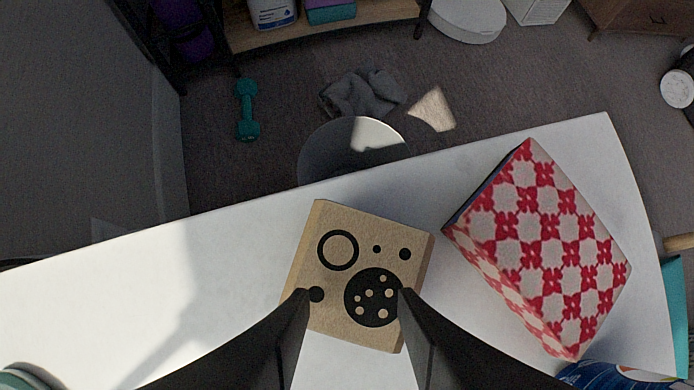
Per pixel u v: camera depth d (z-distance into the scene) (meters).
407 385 0.143
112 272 0.153
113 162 0.556
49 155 0.357
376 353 0.148
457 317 0.153
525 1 1.027
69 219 0.384
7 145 0.268
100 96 0.530
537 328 0.137
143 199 0.661
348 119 0.706
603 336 0.147
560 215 0.140
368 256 0.124
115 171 0.558
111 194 0.528
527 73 1.069
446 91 1.030
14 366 0.130
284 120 0.990
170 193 0.797
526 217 0.139
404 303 0.096
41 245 0.308
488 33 1.006
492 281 0.148
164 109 0.860
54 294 0.147
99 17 0.526
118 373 0.138
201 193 0.926
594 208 0.169
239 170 0.946
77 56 0.446
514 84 1.052
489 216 0.139
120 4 0.568
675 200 0.955
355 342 0.115
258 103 1.004
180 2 0.686
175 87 0.952
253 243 0.161
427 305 0.087
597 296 0.129
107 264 0.154
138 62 0.733
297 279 0.121
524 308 0.136
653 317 0.149
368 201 0.167
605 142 0.181
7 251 0.244
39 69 0.337
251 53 0.933
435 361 0.059
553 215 0.140
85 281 0.151
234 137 0.973
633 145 1.013
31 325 0.140
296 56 1.054
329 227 0.127
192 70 0.914
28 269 0.150
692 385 0.062
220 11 0.982
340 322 0.117
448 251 0.161
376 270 0.123
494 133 0.996
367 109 0.933
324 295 0.120
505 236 0.137
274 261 0.159
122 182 0.580
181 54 0.887
